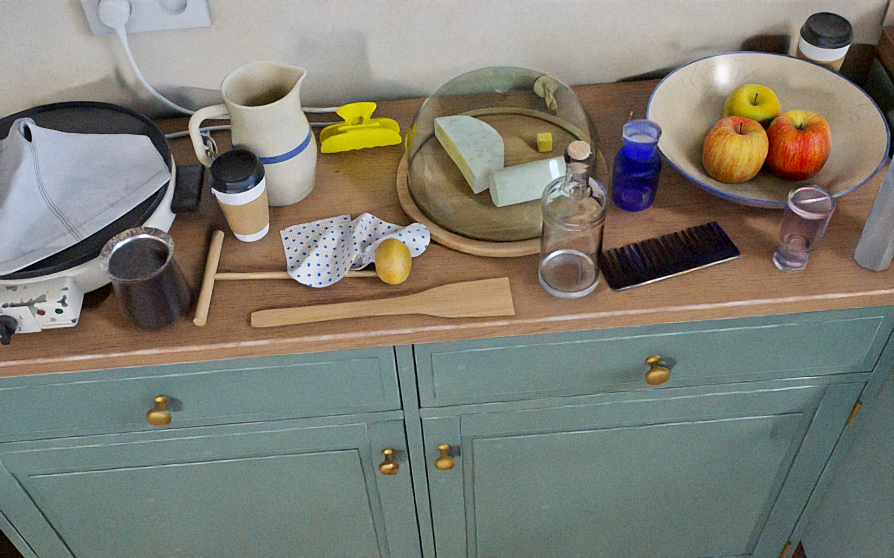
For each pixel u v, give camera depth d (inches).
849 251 44.06
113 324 43.47
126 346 42.59
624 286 43.17
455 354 45.04
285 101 43.56
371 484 54.13
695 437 52.25
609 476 54.86
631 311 42.45
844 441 53.45
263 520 56.19
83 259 42.14
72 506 53.61
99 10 47.04
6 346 42.95
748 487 56.88
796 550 70.24
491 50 51.88
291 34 50.34
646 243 45.05
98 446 49.13
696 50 52.72
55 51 50.22
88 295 44.72
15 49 49.98
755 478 56.11
